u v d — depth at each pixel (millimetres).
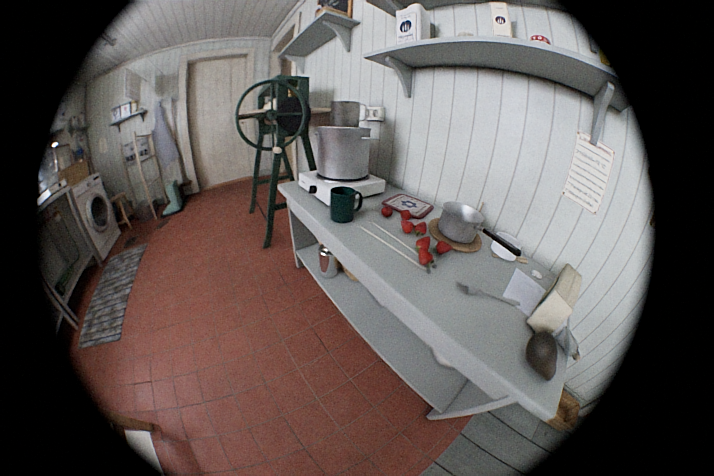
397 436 323
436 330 274
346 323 770
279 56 1095
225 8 660
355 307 701
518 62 213
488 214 545
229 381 451
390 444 297
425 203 725
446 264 417
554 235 332
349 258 466
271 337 671
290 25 1151
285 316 777
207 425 252
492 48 221
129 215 1277
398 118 746
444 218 503
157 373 331
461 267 405
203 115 1810
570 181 251
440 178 681
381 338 579
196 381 396
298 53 1084
